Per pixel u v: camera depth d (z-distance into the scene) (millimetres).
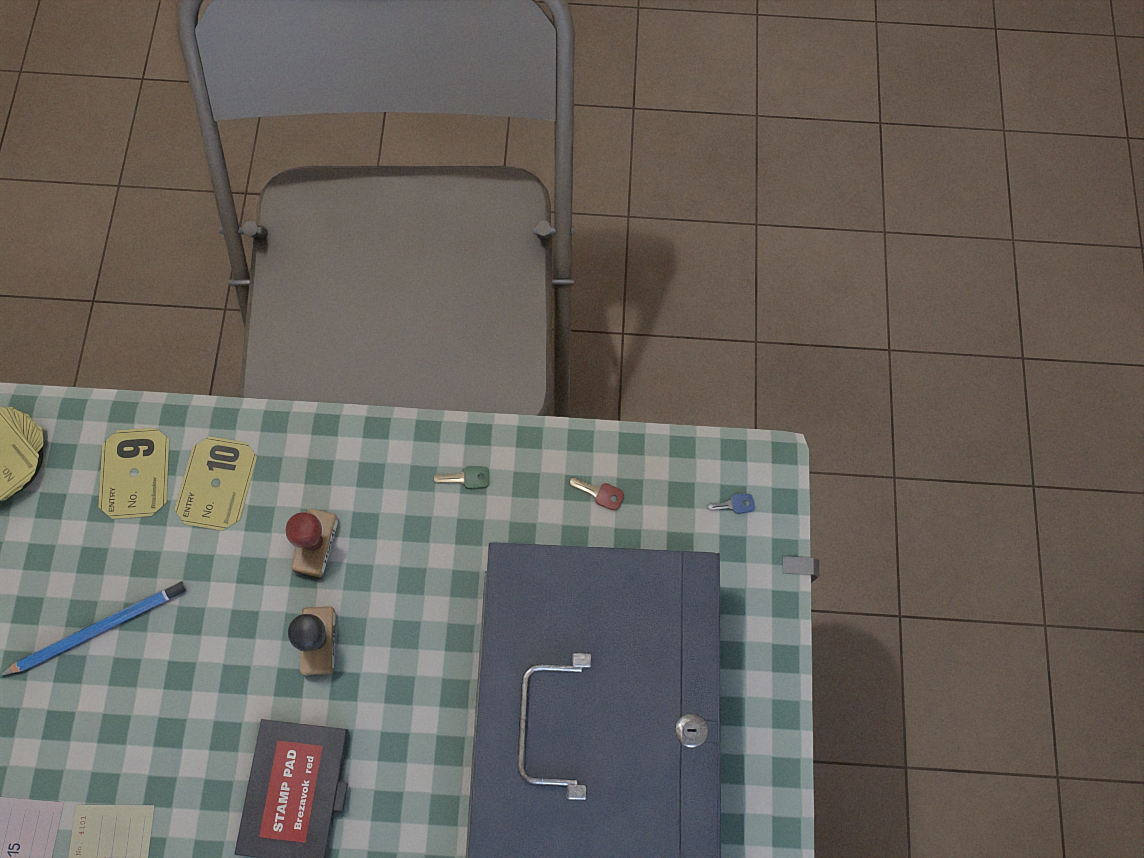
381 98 1299
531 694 908
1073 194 1994
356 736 982
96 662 1000
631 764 891
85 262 1923
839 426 1841
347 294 1408
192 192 1972
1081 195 1994
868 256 1947
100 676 996
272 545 1038
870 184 1995
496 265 1424
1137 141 2033
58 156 1993
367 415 1085
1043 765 1666
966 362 1883
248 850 936
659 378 1866
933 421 1847
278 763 960
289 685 996
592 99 2048
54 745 976
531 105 1288
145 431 1073
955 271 1940
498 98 1289
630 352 1881
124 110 2027
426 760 976
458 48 1255
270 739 966
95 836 951
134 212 1957
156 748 976
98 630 1002
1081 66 2086
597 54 2081
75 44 2073
